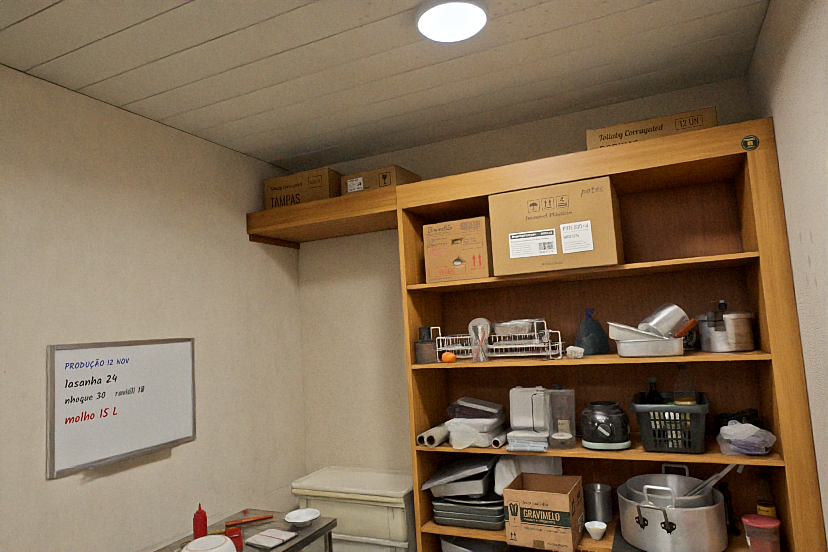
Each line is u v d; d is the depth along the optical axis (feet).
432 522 8.640
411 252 9.105
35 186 6.878
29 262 6.727
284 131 9.431
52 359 6.815
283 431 10.714
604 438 7.481
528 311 9.440
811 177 5.377
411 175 9.877
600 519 8.187
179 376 8.552
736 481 7.984
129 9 5.730
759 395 7.927
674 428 7.212
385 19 6.205
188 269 8.960
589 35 6.836
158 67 6.974
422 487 8.560
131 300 7.954
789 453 6.490
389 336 10.620
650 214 8.699
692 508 6.835
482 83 8.019
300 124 9.160
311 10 5.946
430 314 9.581
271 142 9.929
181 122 8.772
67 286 7.125
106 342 7.487
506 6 6.096
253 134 9.485
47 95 7.125
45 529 6.602
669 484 7.969
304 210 9.748
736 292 8.128
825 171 4.915
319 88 7.857
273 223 10.031
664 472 8.060
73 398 7.021
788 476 6.481
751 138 6.852
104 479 7.330
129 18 5.889
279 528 8.146
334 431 11.024
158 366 8.222
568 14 6.336
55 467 6.741
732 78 8.364
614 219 7.488
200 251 9.228
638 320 8.681
